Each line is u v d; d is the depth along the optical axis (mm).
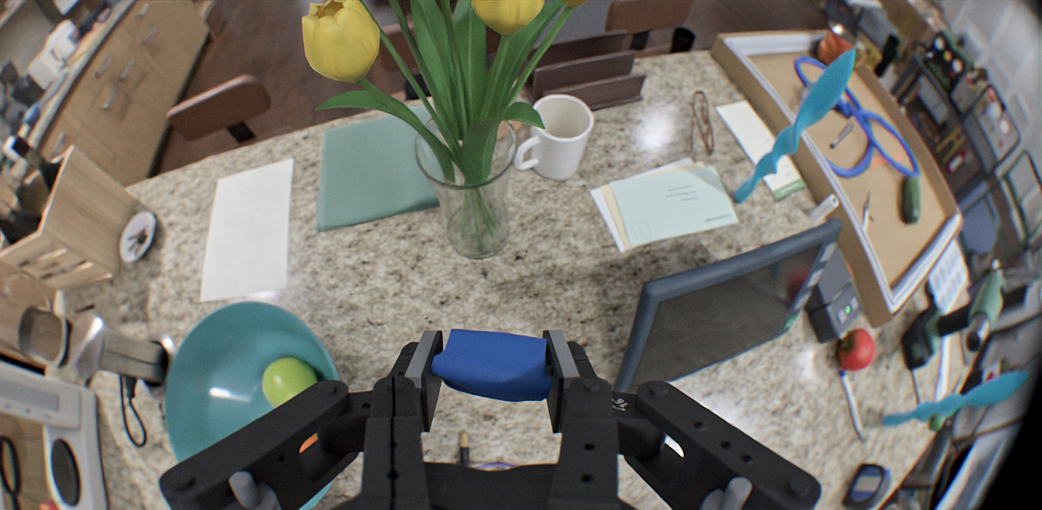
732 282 246
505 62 279
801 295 278
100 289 503
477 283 446
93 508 237
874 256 300
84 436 309
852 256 340
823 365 291
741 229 424
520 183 516
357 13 149
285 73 2271
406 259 476
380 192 532
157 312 468
